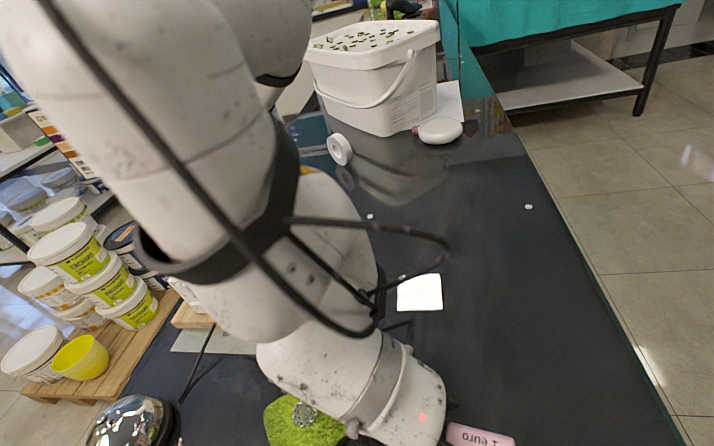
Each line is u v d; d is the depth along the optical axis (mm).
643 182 1912
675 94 2550
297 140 956
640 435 283
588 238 1698
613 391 312
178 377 434
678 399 1108
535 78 2812
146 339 1673
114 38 99
